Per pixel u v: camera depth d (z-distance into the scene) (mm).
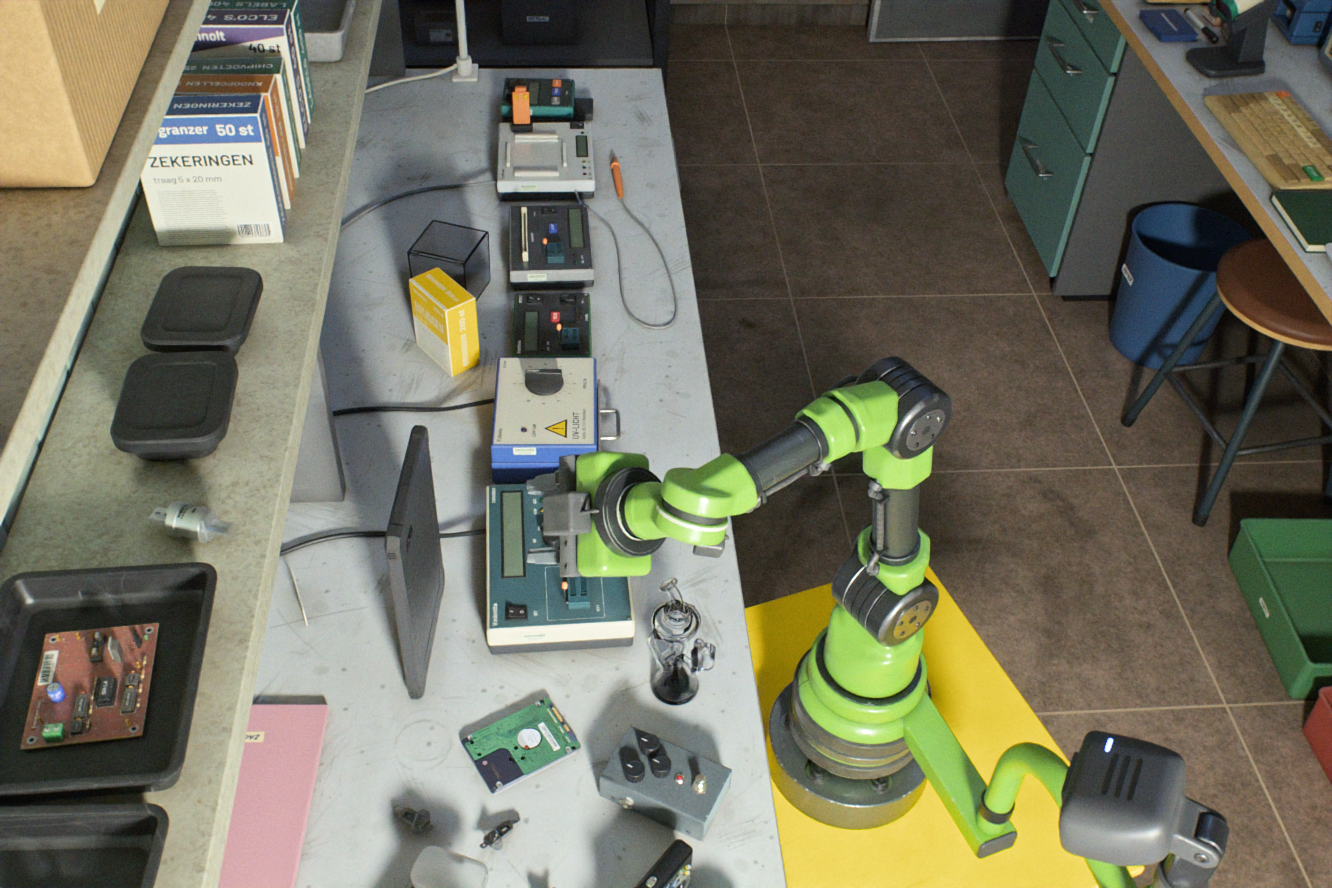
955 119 3795
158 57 869
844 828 1358
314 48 1635
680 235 1981
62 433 1144
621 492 1003
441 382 1711
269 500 1095
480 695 1354
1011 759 1115
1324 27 2532
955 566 2523
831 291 3159
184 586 1009
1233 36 2456
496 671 1377
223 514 1082
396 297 1840
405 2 3830
